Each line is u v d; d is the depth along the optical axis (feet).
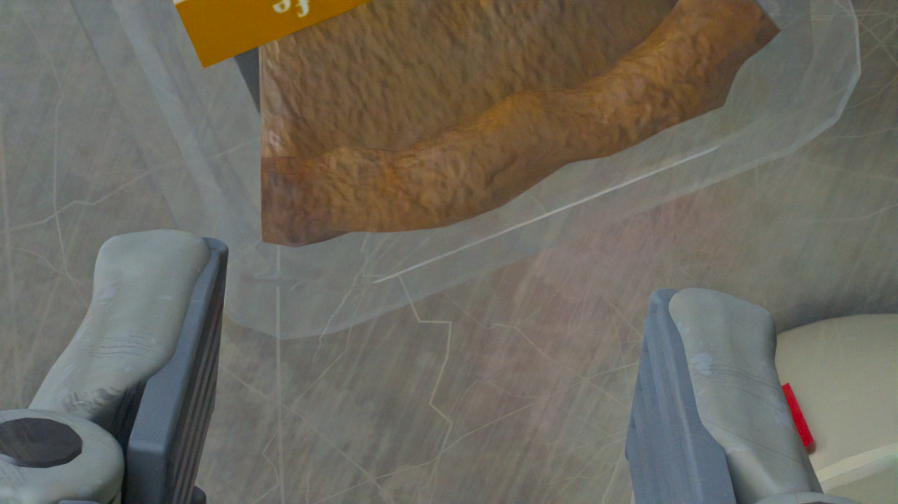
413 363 1.507
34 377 1.496
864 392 1.370
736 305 0.899
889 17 1.451
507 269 1.490
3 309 1.481
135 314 0.840
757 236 1.492
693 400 0.838
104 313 0.845
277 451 1.522
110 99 1.441
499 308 1.498
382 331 1.499
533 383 1.516
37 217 1.462
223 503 1.531
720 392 0.839
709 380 0.846
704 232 1.489
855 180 1.483
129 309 0.845
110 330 0.833
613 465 1.538
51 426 0.763
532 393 1.518
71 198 1.460
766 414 0.835
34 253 1.470
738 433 0.815
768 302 1.507
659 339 0.888
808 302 1.508
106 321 0.839
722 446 0.812
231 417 1.512
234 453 1.520
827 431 1.336
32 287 1.477
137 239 0.890
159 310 0.843
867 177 1.483
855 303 1.510
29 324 1.485
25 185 1.455
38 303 1.481
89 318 0.845
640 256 1.492
